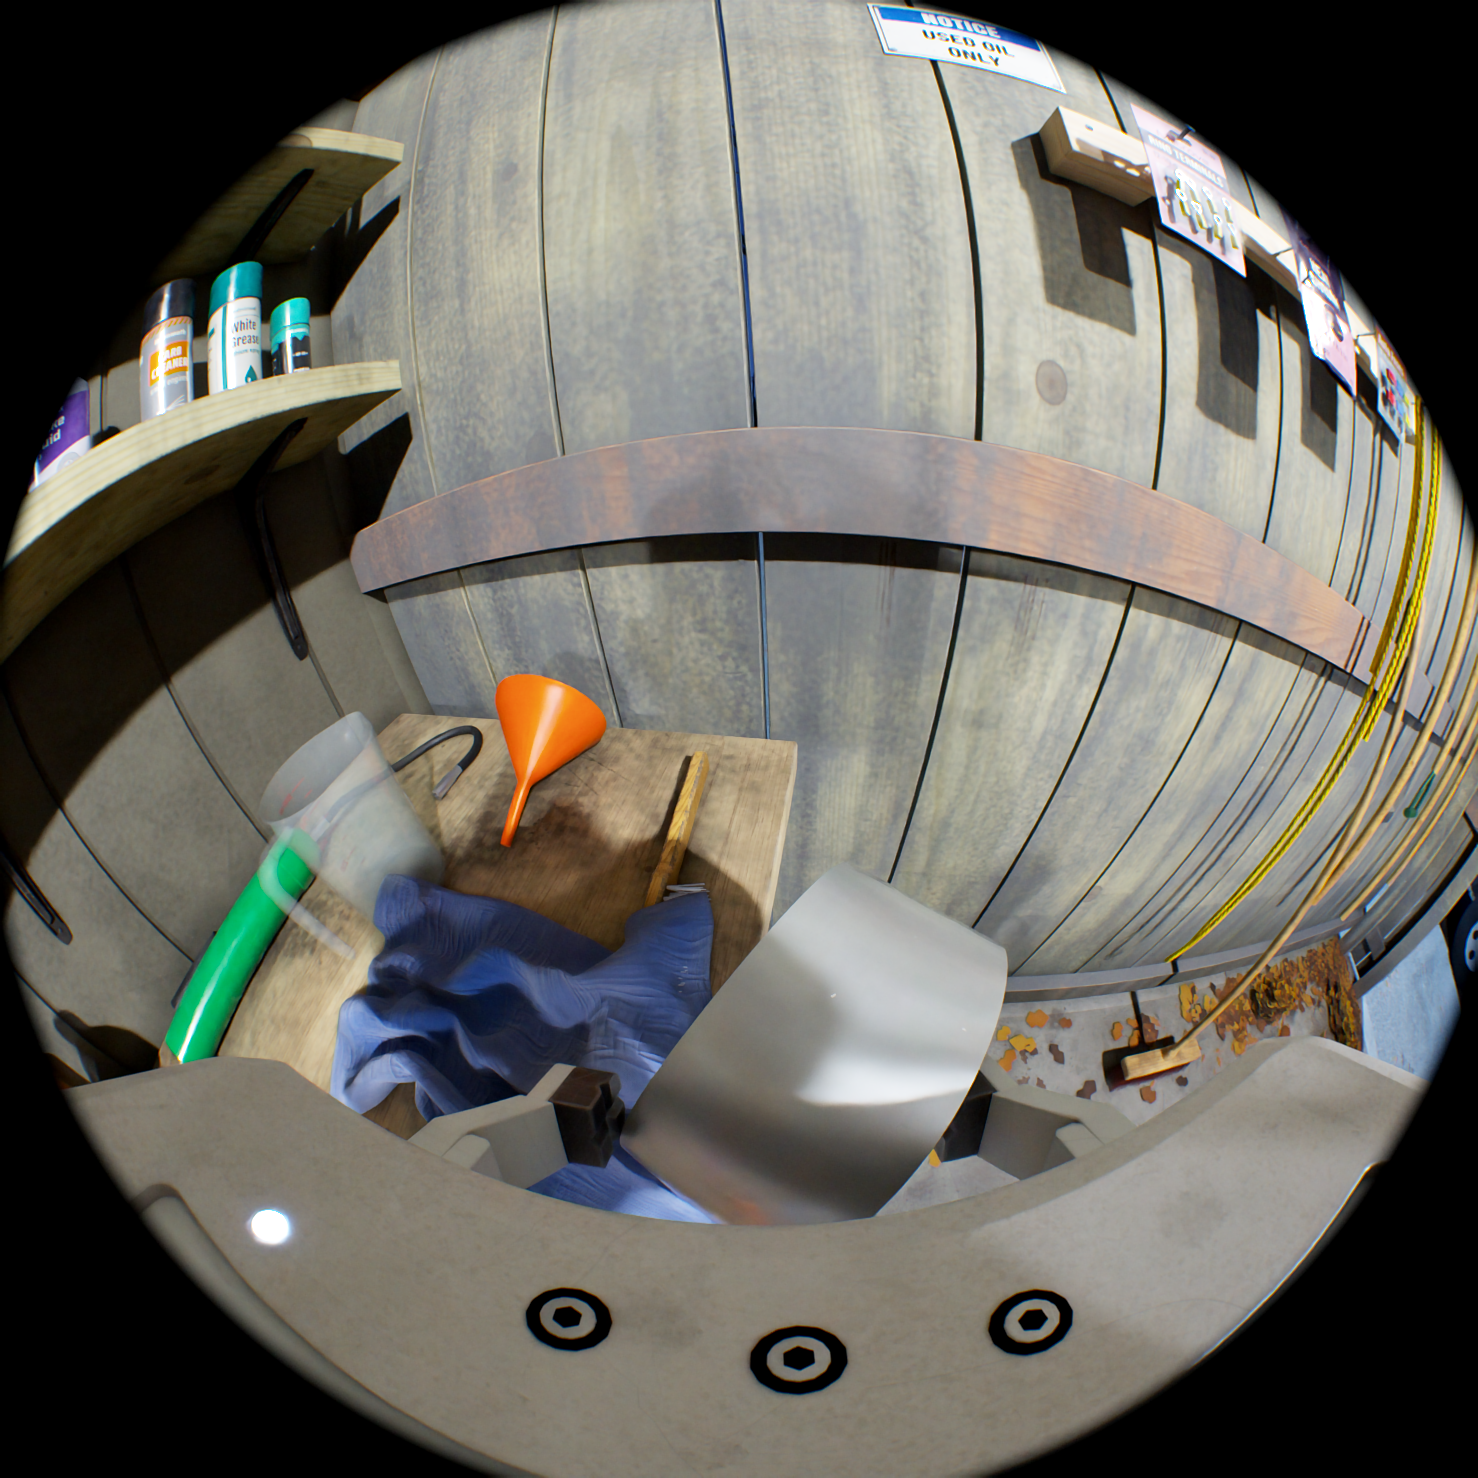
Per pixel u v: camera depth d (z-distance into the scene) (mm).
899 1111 52
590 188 145
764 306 233
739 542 379
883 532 313
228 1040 138
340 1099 148
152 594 126
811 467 291
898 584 372
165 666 163
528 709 356
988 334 206
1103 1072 693
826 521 317
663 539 389
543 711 358
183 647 185
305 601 354
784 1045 63
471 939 270
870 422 285
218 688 244
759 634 437
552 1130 59
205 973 141
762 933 282
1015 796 495
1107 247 95
